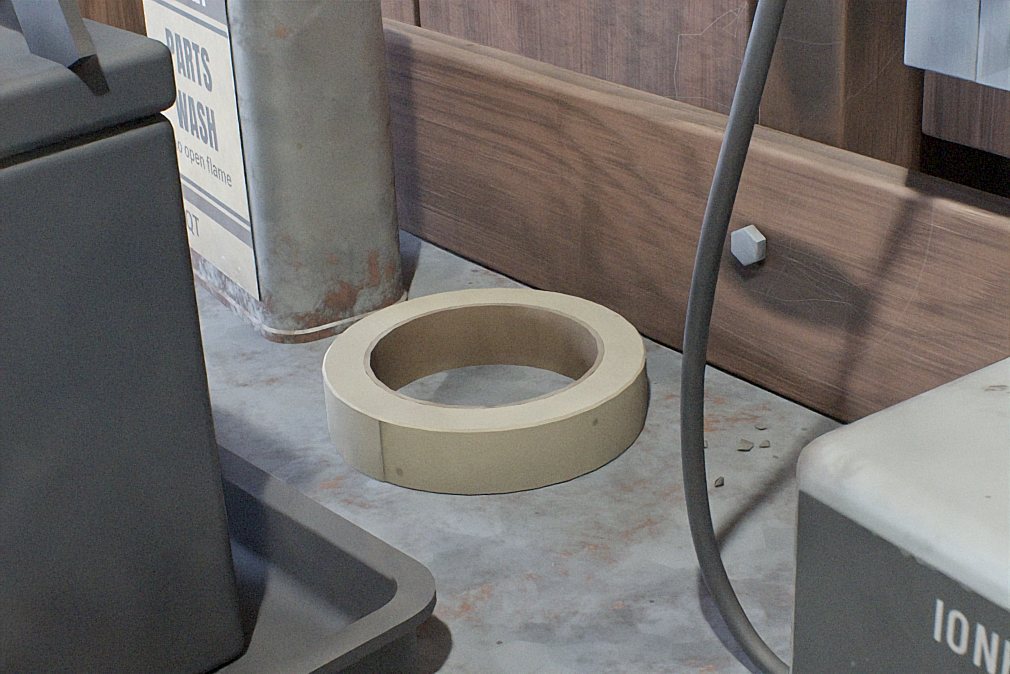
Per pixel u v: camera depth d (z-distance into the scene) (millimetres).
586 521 520
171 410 415
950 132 519
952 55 453
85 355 393
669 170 593
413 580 441
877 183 522
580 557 502
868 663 283
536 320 608
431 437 530
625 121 603
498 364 621
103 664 423
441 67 680
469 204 694
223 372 625
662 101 604
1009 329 498
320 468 557
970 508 263
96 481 405
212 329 660
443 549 509
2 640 399
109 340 396
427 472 536
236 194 636
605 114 611
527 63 655
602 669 452
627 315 637
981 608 256
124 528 415
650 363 616
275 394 607
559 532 515
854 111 555
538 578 493
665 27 736
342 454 562
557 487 539
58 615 409
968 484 270
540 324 608
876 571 275
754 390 593
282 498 482
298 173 619
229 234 655
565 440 535
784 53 562
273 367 627
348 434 551
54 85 366
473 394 600
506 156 664
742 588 483
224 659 451
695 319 405
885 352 540
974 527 259
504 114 657
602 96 613
